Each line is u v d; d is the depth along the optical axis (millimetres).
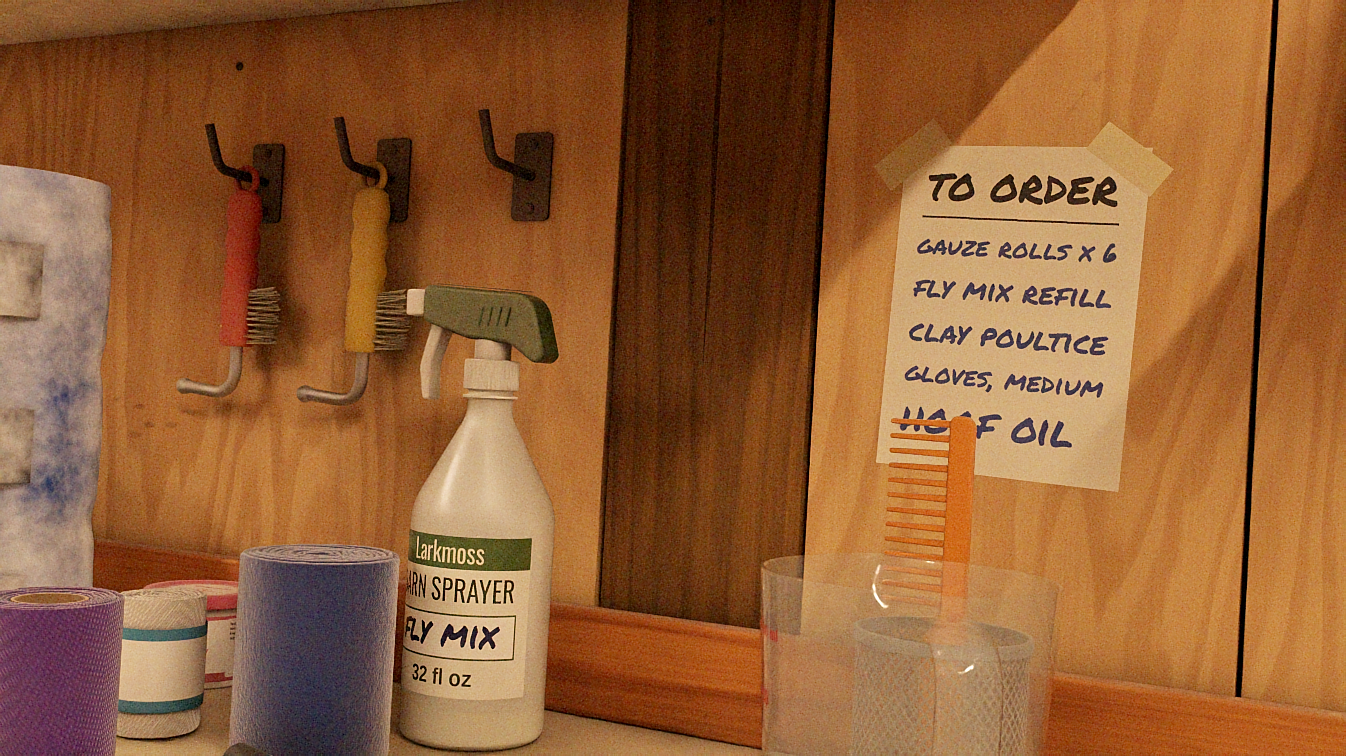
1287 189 728
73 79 1156
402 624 960
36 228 795
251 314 1021
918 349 815
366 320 967
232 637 922
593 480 915
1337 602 711
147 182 1113
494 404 820
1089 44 777
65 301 810
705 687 853
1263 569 727
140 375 1110
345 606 736
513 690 798
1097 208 771
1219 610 736
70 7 1054
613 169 915
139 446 1108
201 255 1084
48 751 611
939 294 811
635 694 875
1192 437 745
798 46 856
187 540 1081
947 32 814
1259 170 734
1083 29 778
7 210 788
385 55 1006
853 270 836
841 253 840
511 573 795
